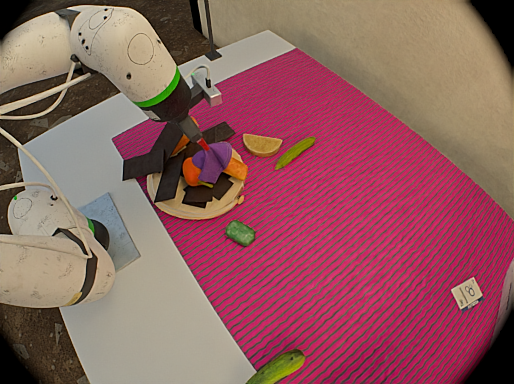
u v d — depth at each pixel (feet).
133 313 2.019
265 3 5.081
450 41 2.723
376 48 3.665
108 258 1.612
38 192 1.676
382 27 3.388
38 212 1.552
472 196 2.531
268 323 1.984
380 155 2.806
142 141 2.937
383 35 3.448
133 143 2.924
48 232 1.476
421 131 3.781
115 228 2.363
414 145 2.881
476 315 1.930
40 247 1.065
